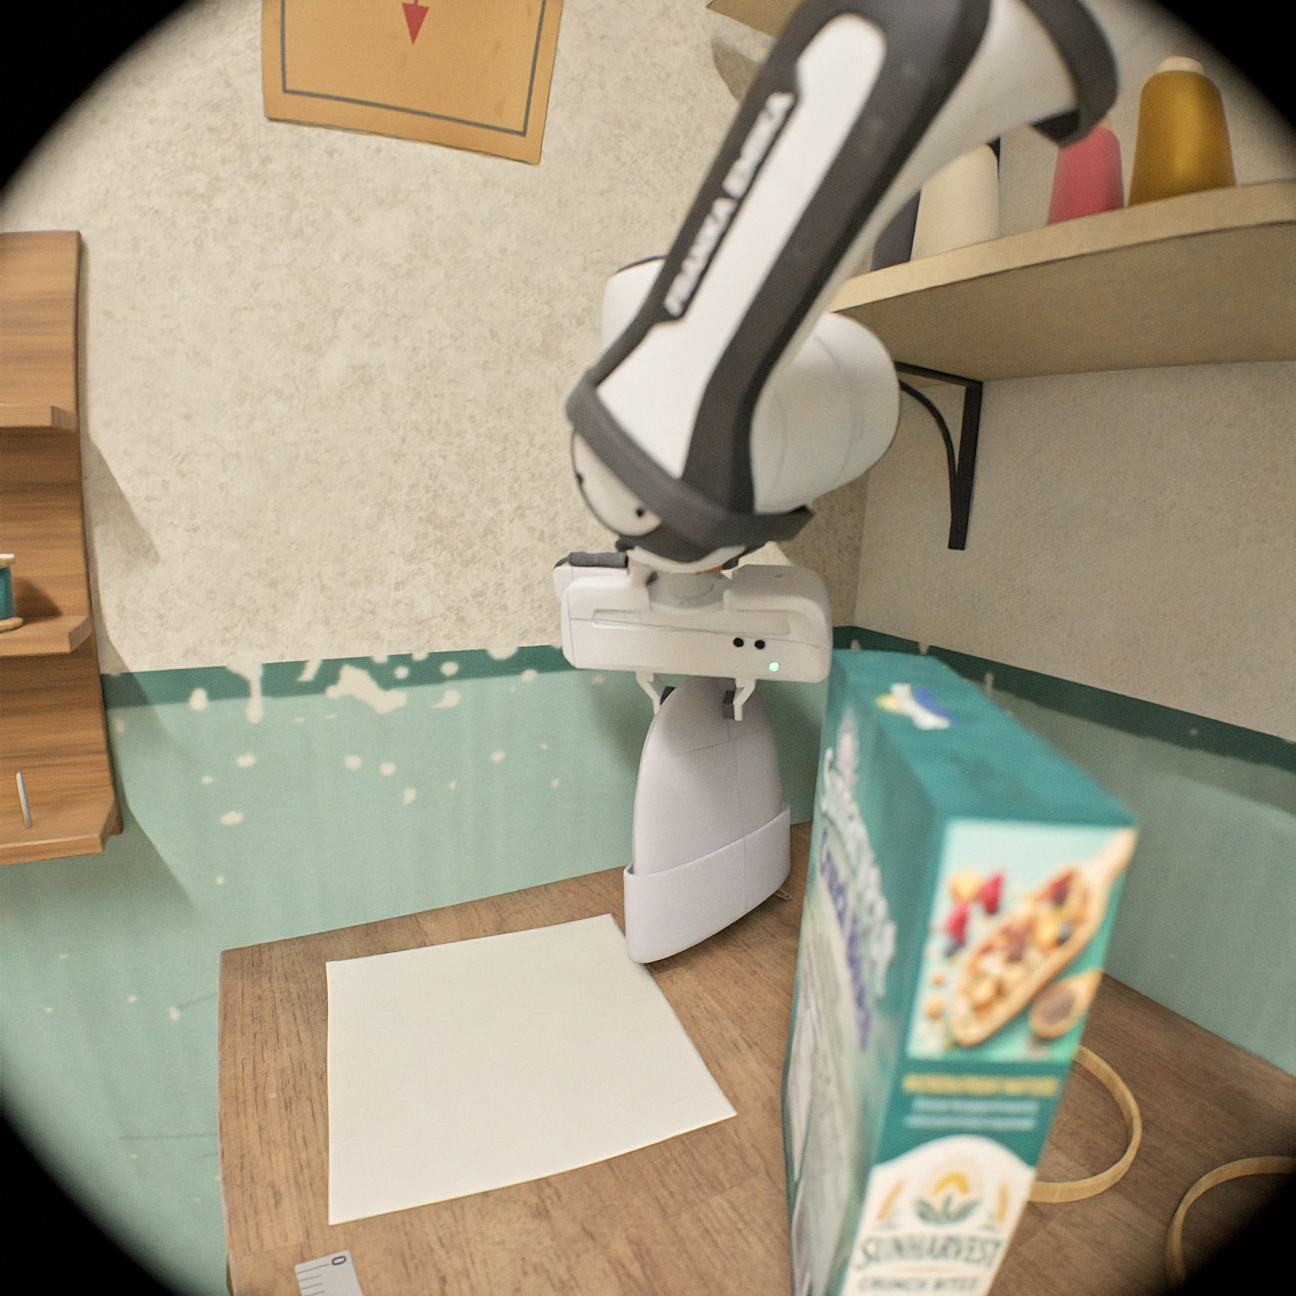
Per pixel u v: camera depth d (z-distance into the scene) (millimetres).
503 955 568
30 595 418
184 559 474
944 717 258
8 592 382
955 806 181
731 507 292
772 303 235
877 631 784
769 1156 393
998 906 185
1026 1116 200
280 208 453
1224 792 487
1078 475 573
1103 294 354
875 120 192
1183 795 514
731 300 243
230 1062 427
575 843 688
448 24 472
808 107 202
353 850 579
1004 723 257
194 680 493
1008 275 344
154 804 494
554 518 607
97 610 451
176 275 431
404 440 533
